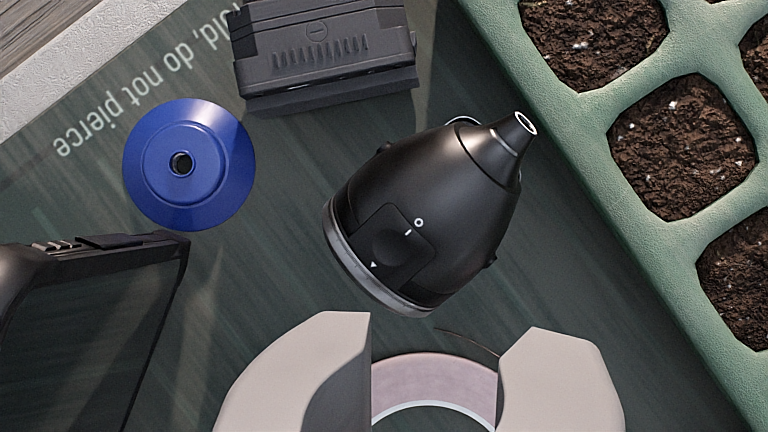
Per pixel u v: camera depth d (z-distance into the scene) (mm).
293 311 532
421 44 528
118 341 457
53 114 535
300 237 531
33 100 539
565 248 527
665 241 464
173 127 518
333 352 260
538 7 468
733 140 465
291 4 457
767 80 465
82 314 389
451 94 528
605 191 464
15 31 565
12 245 329
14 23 565
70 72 539
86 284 380
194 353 534
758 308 467
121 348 467
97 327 416
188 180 518
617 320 526
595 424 233
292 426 229
